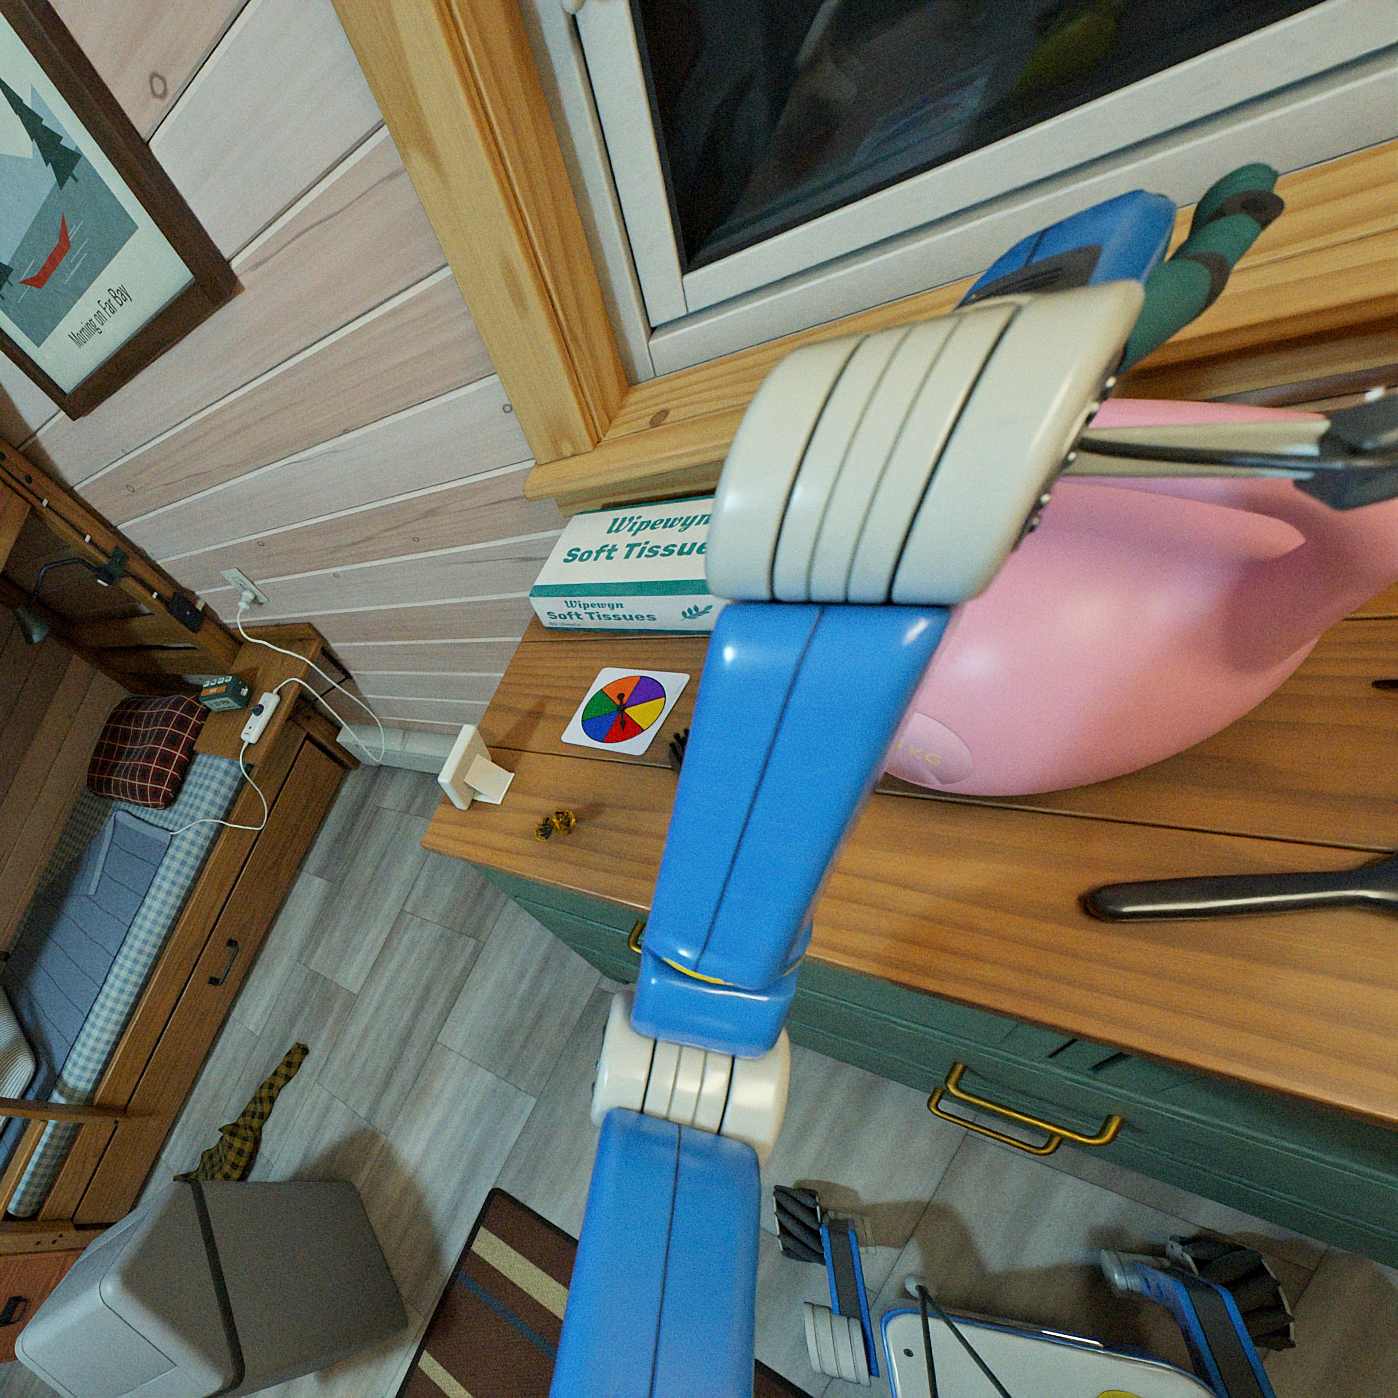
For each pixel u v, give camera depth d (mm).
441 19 447
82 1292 1076
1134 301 135
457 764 740
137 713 2178
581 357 638
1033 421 140
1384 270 357
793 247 537
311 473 979
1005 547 155
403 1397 1446
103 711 2653
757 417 175
